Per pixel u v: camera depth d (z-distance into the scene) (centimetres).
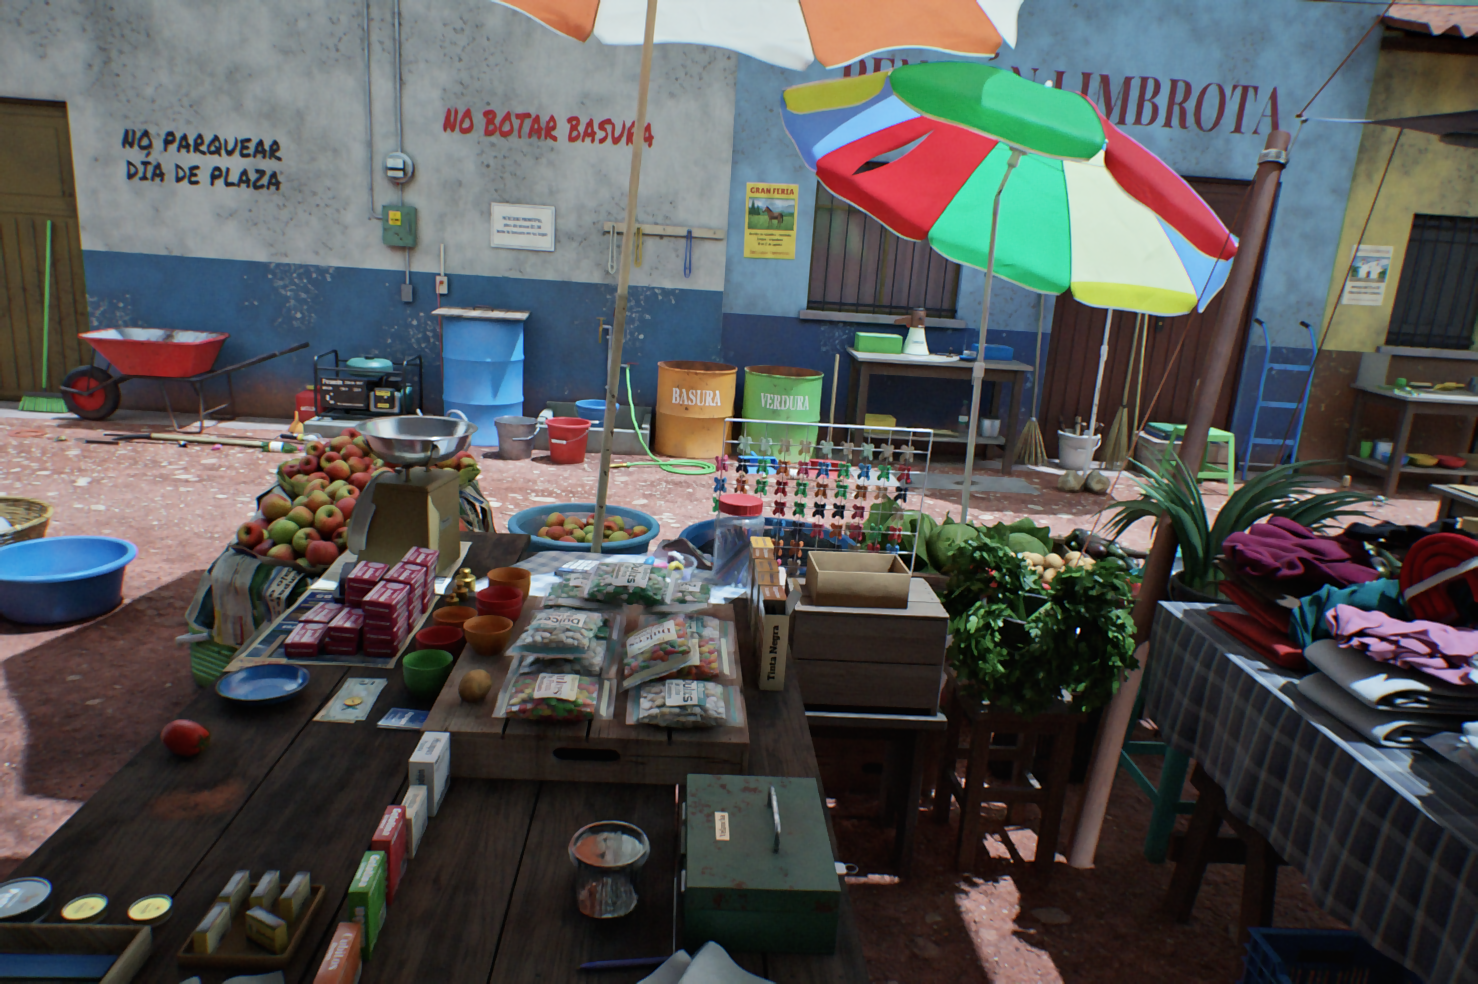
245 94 672.4
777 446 688.0
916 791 244.0
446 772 146.9
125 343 643.5
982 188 426.2
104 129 674.0
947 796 272.5
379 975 111.8
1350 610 187.0
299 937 115.4
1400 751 171.7
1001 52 686.2
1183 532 258.1
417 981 111.3
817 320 726.8
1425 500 712.8
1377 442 741.7
